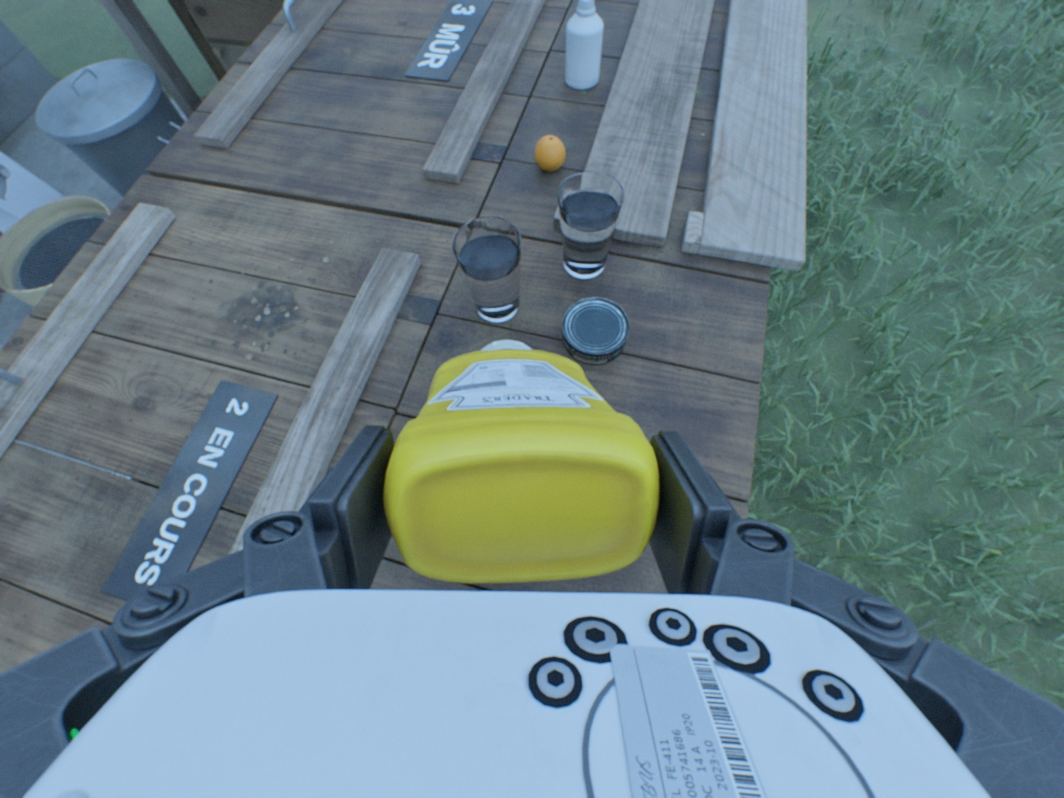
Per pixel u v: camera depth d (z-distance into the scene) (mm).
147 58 1900
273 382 602
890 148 1823
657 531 122
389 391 588
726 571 80
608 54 846
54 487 558
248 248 698
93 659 69
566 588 487
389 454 126
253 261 688
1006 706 65
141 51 1875
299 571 78
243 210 732
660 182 680
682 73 780
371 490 112
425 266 667
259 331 635
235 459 558
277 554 81
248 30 1492
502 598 65
